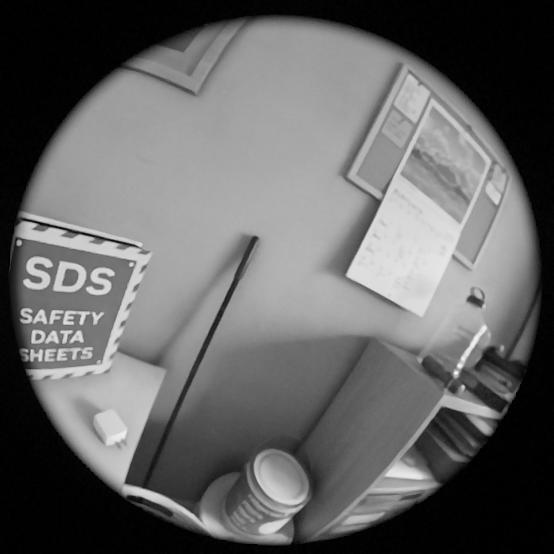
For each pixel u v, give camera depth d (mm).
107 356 474
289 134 546
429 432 667
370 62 529
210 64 460
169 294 589
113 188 506
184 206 545
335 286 663
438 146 602
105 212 515
